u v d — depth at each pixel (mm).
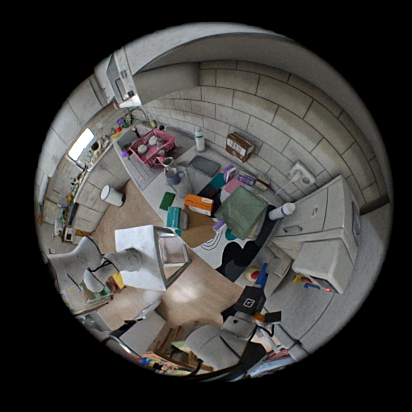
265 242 486
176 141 739
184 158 665
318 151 223
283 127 272
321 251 145
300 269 176
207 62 148
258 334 625
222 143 594
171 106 524
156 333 412
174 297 978
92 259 149
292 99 153
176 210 384
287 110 203
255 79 163
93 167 747
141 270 446
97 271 153
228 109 359
